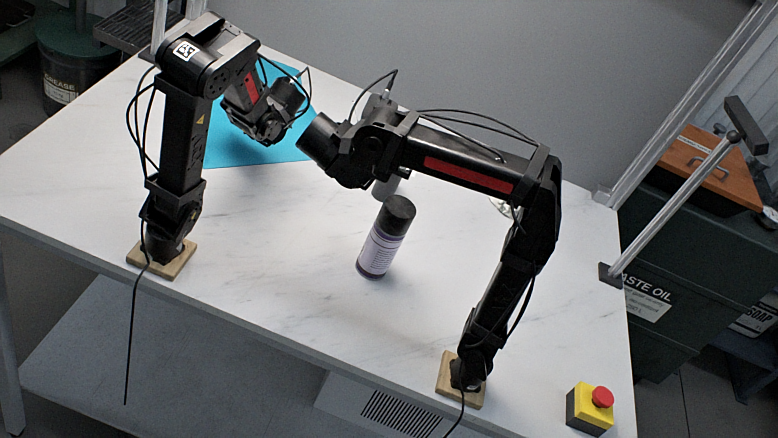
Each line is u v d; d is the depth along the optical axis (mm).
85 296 1694
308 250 1186
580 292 1385
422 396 1049
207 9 1615
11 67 2562
